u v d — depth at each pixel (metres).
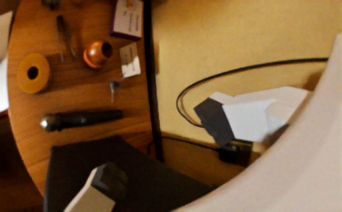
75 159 0.186
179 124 0.413
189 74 0.350
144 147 0.460
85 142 0.279
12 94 0.131
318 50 0.108
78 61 0.271
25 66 0.133
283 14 0.140
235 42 0.240
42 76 0.172
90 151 0.232
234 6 0.212
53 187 0.095
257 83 0.226
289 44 0.155
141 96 0.440
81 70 0.281
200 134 0.359
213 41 0.277
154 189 0.139
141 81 0.436
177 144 0.437
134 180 0.156
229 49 0.255
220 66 0.281
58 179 0.115
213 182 0.349
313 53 0.119
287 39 0.155
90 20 0.270
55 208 0.065
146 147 0.467
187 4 0.298
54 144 0.228
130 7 0.325
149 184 0.150
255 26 0.196
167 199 0.121
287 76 0.175
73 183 0.120
